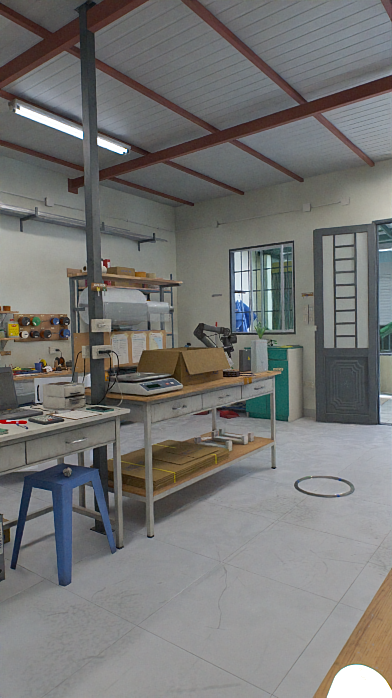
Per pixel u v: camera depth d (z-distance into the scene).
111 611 1.932
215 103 3.765
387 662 0.547
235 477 3.599
